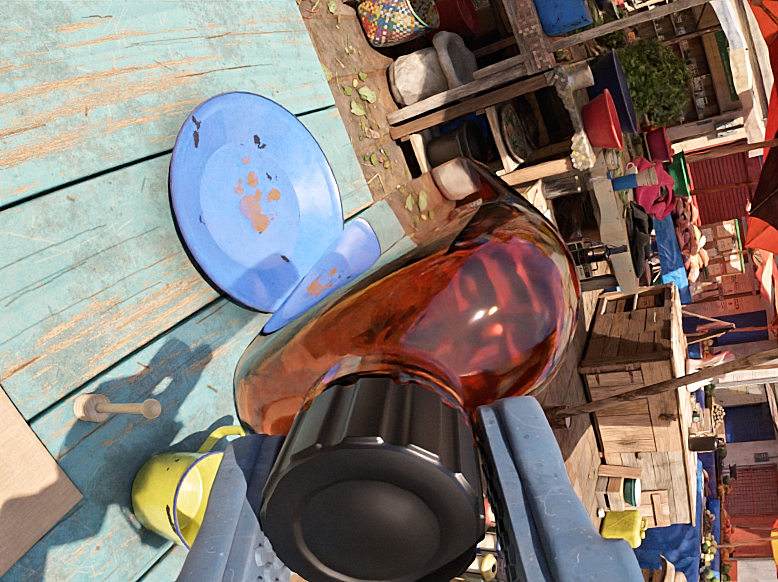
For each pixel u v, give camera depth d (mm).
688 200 5991
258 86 562
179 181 430
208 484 419
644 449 4021
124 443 375
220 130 492
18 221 332
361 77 2073
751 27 7160
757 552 9056
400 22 2039
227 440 457
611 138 1805
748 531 9630
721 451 6604
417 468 63
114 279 392
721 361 4529
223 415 459
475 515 65
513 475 72
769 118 4953
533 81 1826
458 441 71
